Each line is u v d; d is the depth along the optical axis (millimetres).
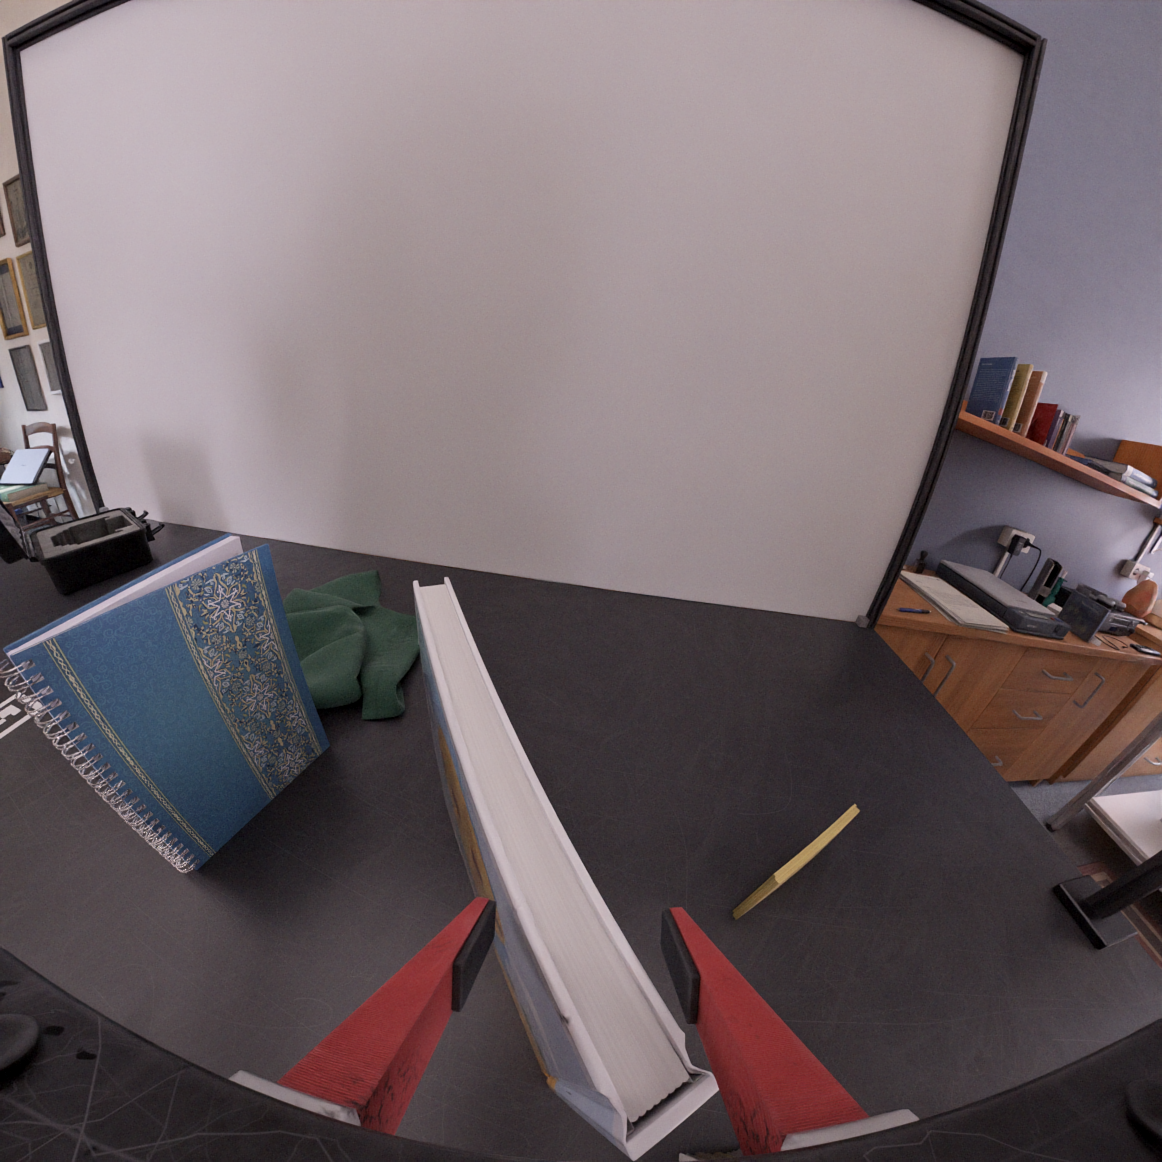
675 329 489
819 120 332
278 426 568
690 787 336
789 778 349
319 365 523
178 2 236
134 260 419
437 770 318
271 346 506
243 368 521
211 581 186
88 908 132
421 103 348
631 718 412
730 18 279
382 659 414
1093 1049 104
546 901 76
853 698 470
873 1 242
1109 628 833
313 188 397
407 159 386
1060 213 587
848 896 233
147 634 151
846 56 284
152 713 156
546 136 374
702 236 427
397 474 601
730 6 271
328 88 327
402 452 585
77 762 206
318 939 173
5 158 797
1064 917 183
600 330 496
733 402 527
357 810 265
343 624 447
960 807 302
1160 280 575
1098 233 578
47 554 360
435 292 477
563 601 618
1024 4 372
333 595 508
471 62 322
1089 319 688
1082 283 651
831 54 286
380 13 281
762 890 203
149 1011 106
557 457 580
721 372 510
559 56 319
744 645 566
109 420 557
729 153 370
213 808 197
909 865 252
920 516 558
